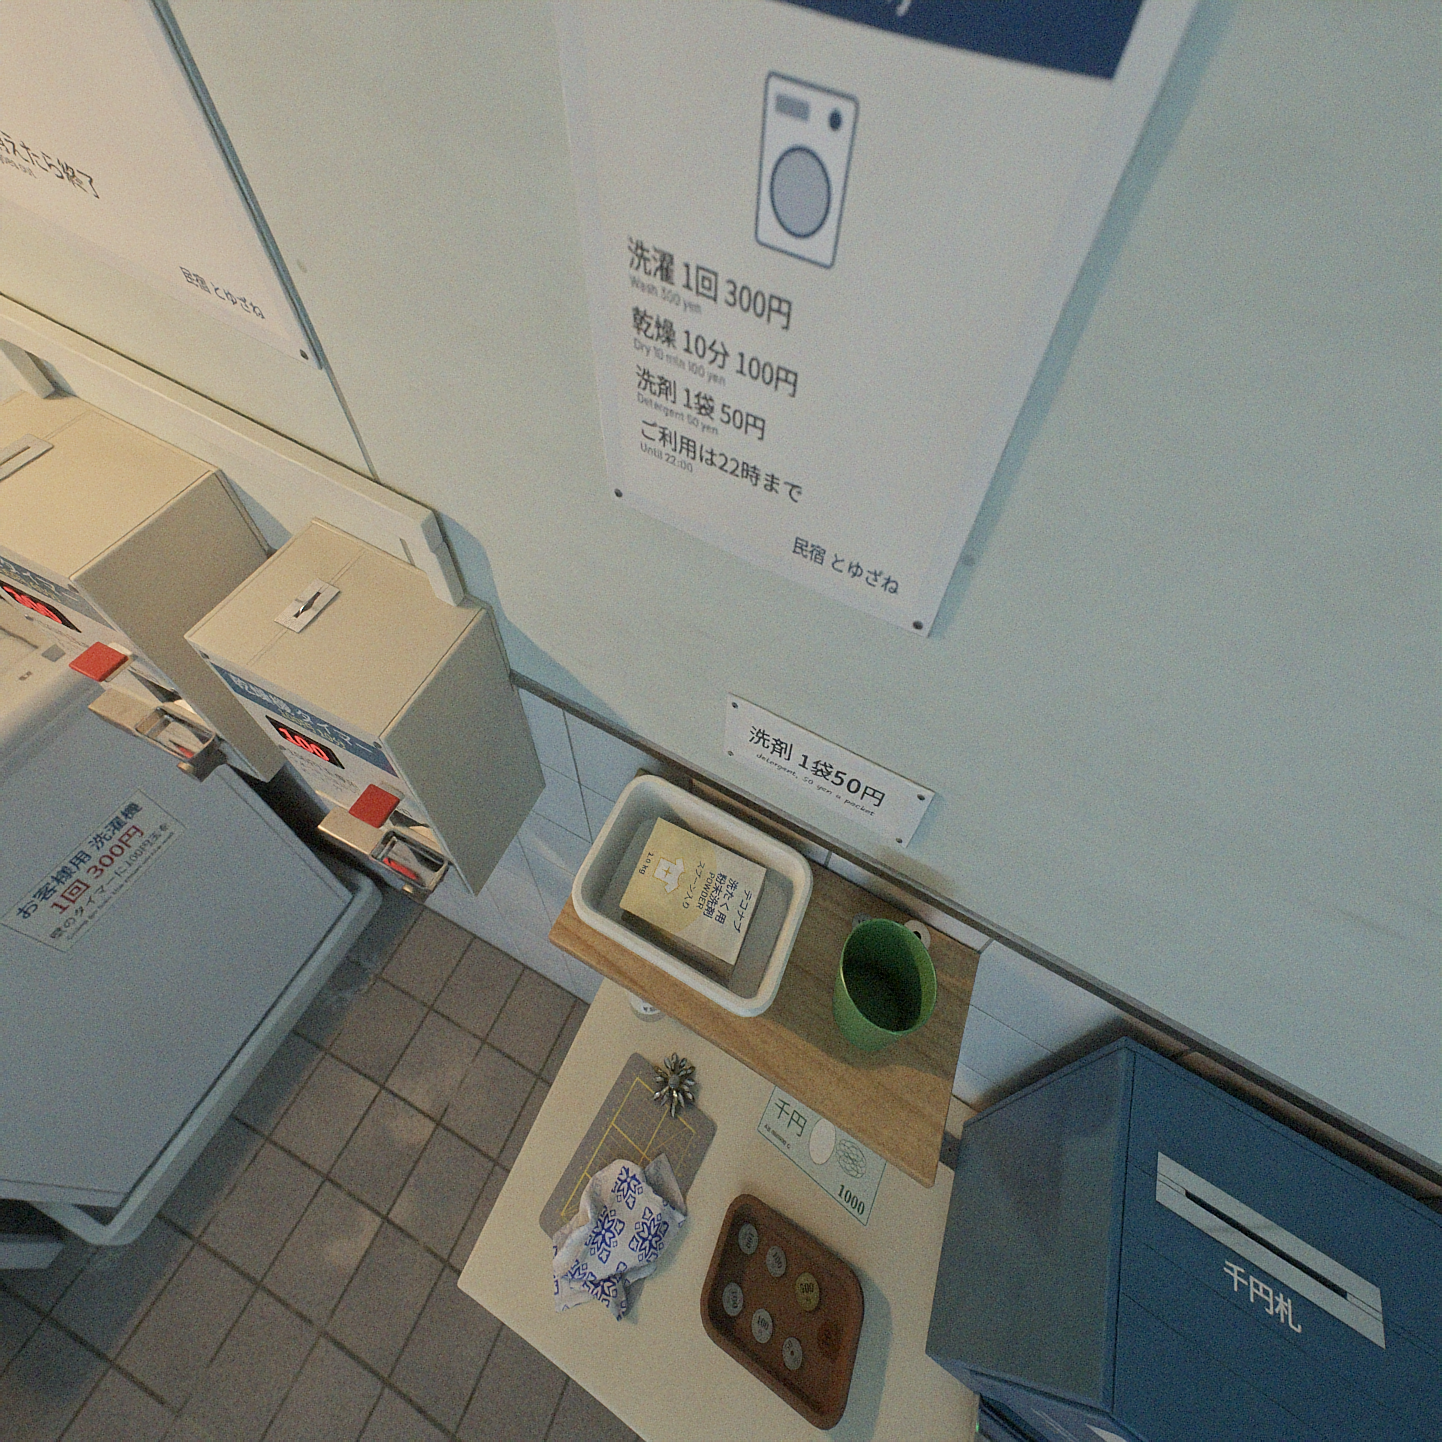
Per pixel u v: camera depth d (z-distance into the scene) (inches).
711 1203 34.54
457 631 25.12
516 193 14.52
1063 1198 24.17
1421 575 12.00
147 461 28.15
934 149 10.75
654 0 11.27
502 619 26.17
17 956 45.08
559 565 22.16
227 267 19.94
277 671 24.05
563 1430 55.83
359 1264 59.94
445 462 21.38
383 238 16.92
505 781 31.35
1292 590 12.86
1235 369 11.12
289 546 26.63
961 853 22.50
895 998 24.96
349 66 14.63
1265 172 9.74
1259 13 9.01
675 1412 31.41
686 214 12.94
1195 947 20.38
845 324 12.85
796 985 25.20
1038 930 23.41
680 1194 34.52
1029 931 23.70
